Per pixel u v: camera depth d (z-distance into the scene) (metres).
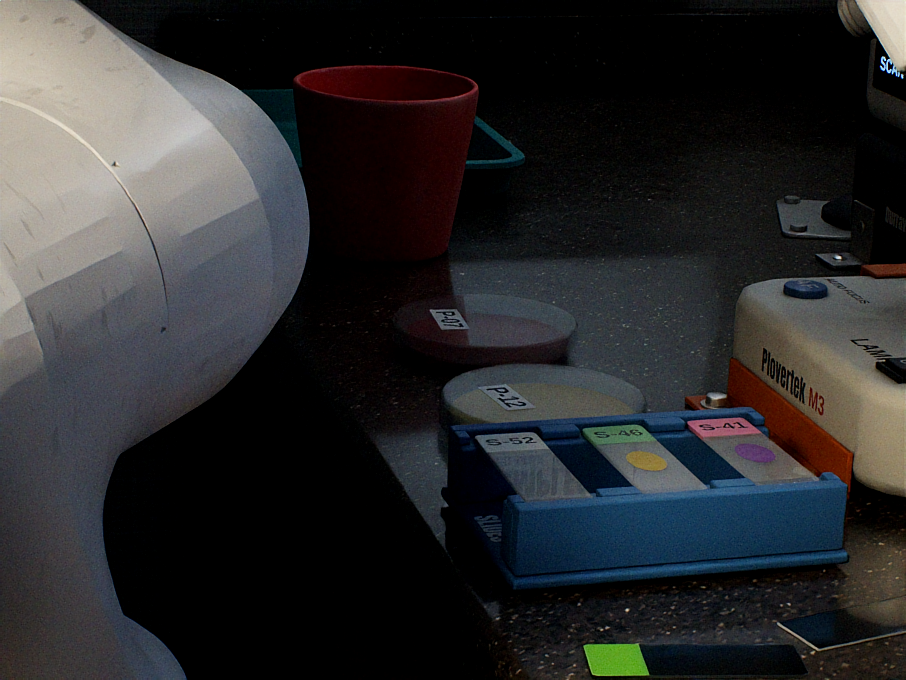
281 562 1.377
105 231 0.565
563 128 1.639
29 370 0.526
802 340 0.973
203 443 1.676
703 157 1.559
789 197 1.423
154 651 0.632
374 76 1.315
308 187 1.268
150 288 0.577
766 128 1.662
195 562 1.747
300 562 1.327
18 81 0.598
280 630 1.392
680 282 1.244
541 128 1.636
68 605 0.564
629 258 1.290
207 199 0.613
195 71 0.667
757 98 1.775
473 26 1.771
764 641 0.792
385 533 0.938
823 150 1.594
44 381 0.532
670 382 1.072
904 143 1.252
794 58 1.849
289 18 1.732
